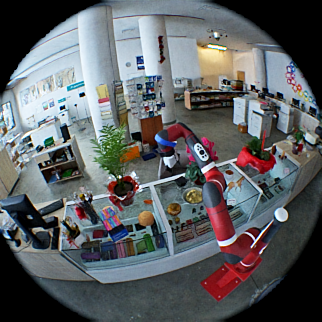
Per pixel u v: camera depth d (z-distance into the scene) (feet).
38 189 10.446
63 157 9.842
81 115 26.489
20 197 2.463
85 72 9.331
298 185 5.605
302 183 5.871
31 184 11.171
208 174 2.797
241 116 15.313
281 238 4.963
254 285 3.616
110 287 4.550
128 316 3.380
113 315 3.356
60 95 23.033
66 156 10.110
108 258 4.094
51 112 23.996
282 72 20.148
